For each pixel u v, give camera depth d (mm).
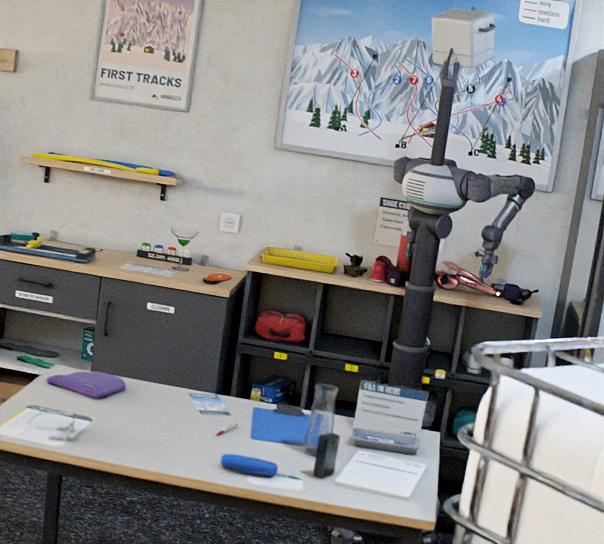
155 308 4893
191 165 5243
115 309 4917
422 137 5078
